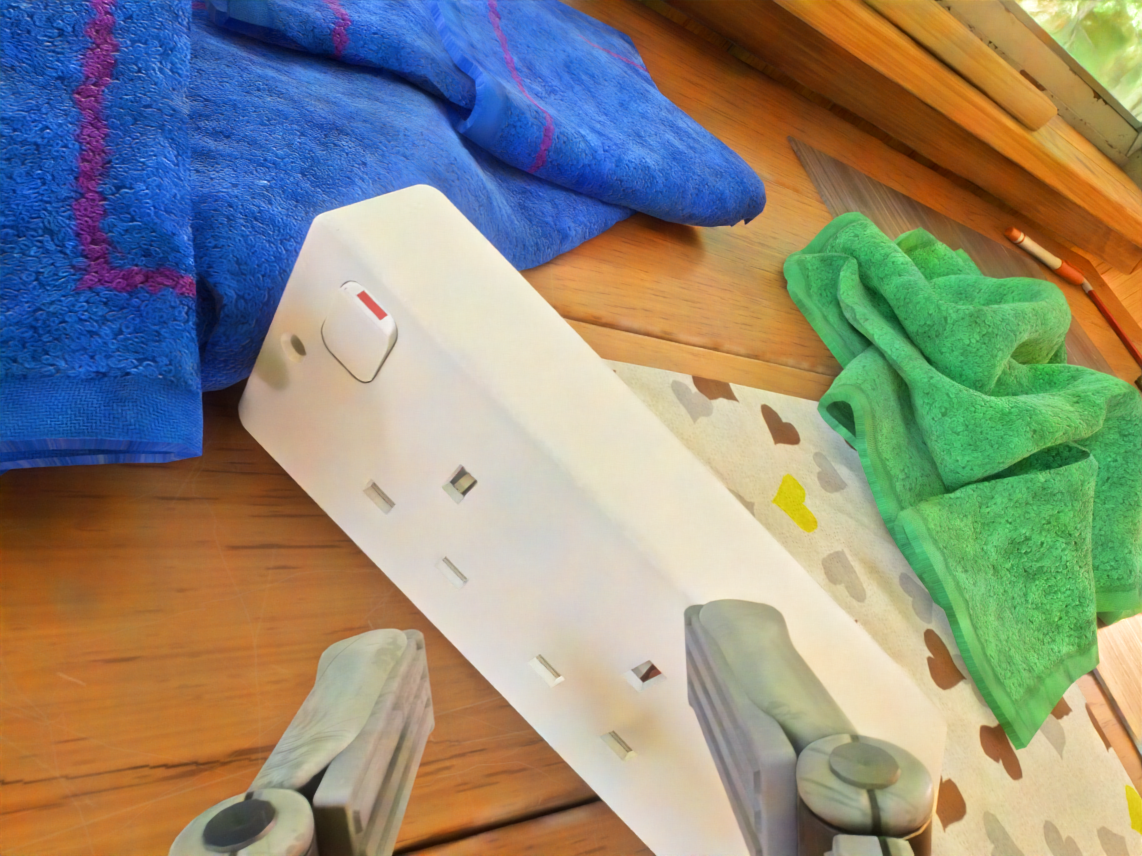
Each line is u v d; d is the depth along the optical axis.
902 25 0.527
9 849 0.114
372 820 0.076
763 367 0.327
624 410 0.143
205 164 0.160
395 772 0.085
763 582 0.138
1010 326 0.336
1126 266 1.049
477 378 0.128
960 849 0.232
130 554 0.145
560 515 0.133
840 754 0.070
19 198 0.132
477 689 0.171
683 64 0.481
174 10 0.163
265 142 0.173
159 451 0.131
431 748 0.158
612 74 0.330
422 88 0.252
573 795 0.171
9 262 0.127
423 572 0.163
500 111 0.254
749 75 0.550
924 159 0.763
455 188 0.211
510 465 0.133
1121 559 0.355
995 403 0.318
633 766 0.158
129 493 0.151
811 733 0.074
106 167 0.140
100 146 0.142
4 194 0.131
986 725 0.276
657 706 0.145
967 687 0.282
